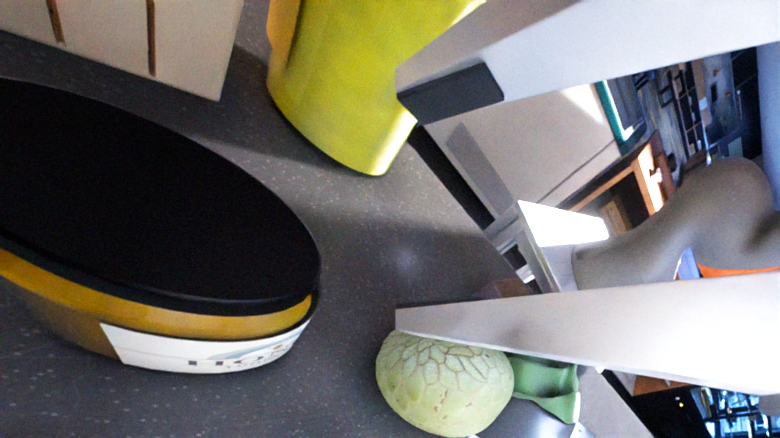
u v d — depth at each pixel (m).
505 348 0.064
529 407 0.351
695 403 2.330
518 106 0.944
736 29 0.055
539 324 0.057
